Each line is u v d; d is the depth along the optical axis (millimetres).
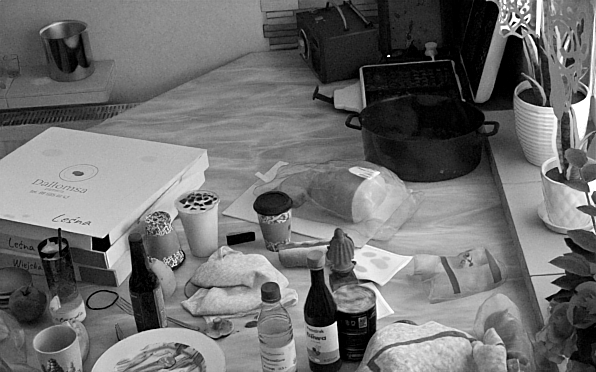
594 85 2505
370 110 2682
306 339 1999
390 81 2971
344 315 1987
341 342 2027
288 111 2943
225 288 2243
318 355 1992
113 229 2288
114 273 2290
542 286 2104
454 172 2558
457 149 2524
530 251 2206
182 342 2092
